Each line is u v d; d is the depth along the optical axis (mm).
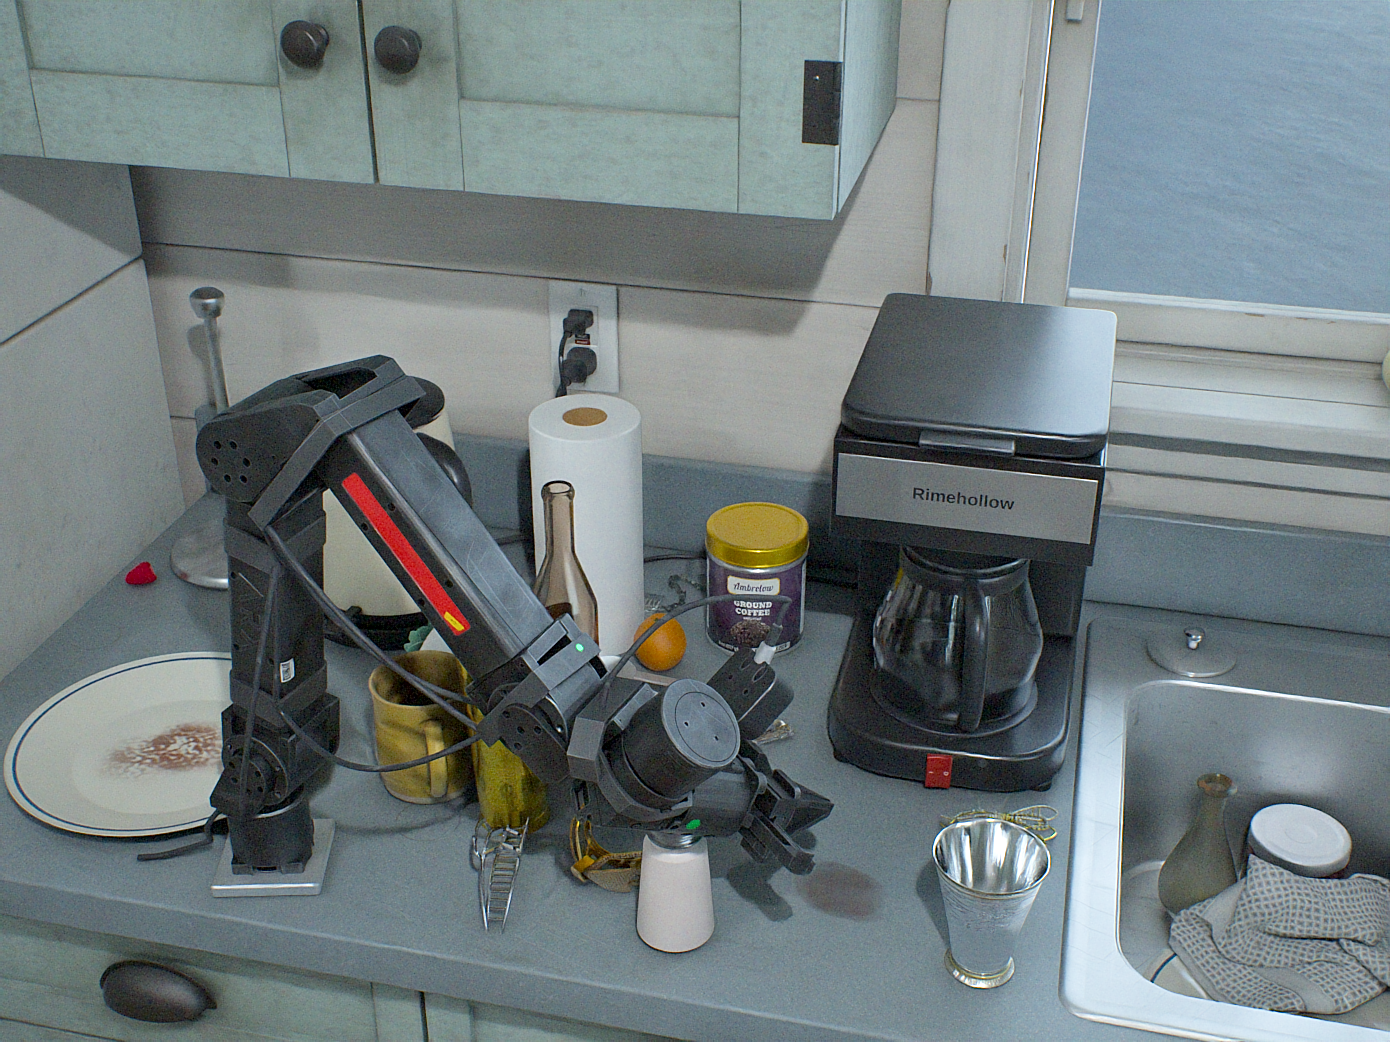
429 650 1396
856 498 1294
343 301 1726
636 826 1092
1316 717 1509
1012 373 1327
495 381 1726
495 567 1083
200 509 1823
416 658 1394
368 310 1724
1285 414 1496
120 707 1481
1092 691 1511
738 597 1087
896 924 1251
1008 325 1415
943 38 1457
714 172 1225
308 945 1251
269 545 1098
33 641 1610
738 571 1522
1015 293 1547
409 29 1230
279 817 1259
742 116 1201
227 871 1287
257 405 1071
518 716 1069
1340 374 1573
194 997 1349
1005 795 1386
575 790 1113
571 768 1064
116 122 1326
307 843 1292
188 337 1793
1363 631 1598
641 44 1202
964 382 1312
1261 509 1587
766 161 1212
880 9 1326
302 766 1228
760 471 1680
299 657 1185
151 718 1472
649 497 1720
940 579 1342
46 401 1585
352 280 1712
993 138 1469
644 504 1725
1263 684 1524
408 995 1301
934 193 1505
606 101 1228
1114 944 1229
